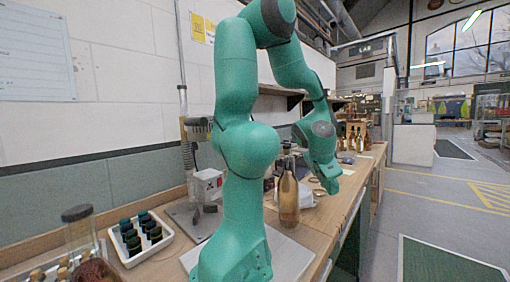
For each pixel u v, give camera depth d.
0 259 0.466
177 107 0.856
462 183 2.601
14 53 0.493
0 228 0.487
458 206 2.023
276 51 0.485
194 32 0.907
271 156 0.328
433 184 2.615
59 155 0.566
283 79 0.522
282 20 0.371
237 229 0.396
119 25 0.673
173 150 0.849
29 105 0.518
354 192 0.810
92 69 0.619
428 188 2.497
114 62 0.665
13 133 0.498
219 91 0.380
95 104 0.628
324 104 0.594
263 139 0.318
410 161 3.536
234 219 0.399
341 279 1.068
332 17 2.585
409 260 1.343
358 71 12.196
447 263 1.300
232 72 0.361
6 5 0.480
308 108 1.853
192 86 0.913
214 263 0.367
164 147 0.816
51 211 0.557
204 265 0.376
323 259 0.466
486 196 2.208
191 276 0.403
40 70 0.529
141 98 0.738
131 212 0.691
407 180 2.802
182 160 0.885
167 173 0.830
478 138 5.087
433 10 9.449
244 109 0.430
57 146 0.562
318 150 0.537
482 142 4.729
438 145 5.103
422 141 3.379
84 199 0.615
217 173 0.794
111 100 0.662
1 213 0.487
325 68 2.420
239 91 0.367
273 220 0.629
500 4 8.039
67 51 0.570
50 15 0.540
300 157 1.109
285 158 0.956
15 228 0.506
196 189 0.776
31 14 0.513
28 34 0.510
